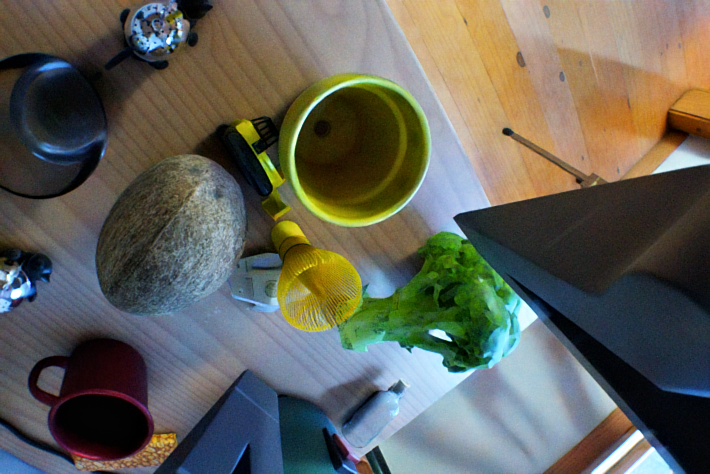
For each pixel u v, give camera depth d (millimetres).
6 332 333
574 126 1678
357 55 349
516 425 1443
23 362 350
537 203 59
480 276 357
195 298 296
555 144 1679
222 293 397
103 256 271
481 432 1497
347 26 336
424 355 532
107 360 343
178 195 258
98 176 315
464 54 1373
